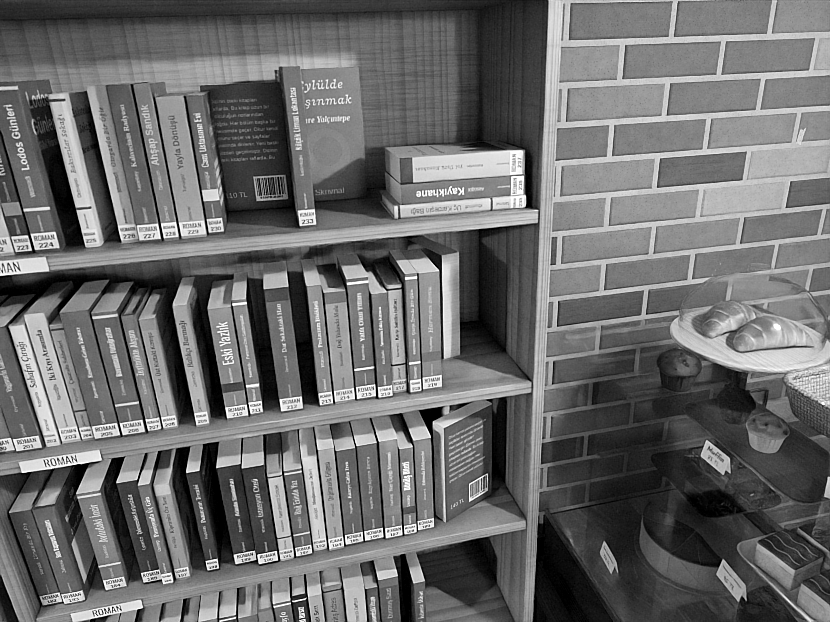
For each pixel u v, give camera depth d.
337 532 1.103
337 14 1.037
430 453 1.092
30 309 0.868
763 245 1.435
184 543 1.053
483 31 1.081
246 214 0.984
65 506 0.991
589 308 1.383
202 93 0.846
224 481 1.021
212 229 0.867
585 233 1.314
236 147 0.967
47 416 0.907
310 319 0.943
